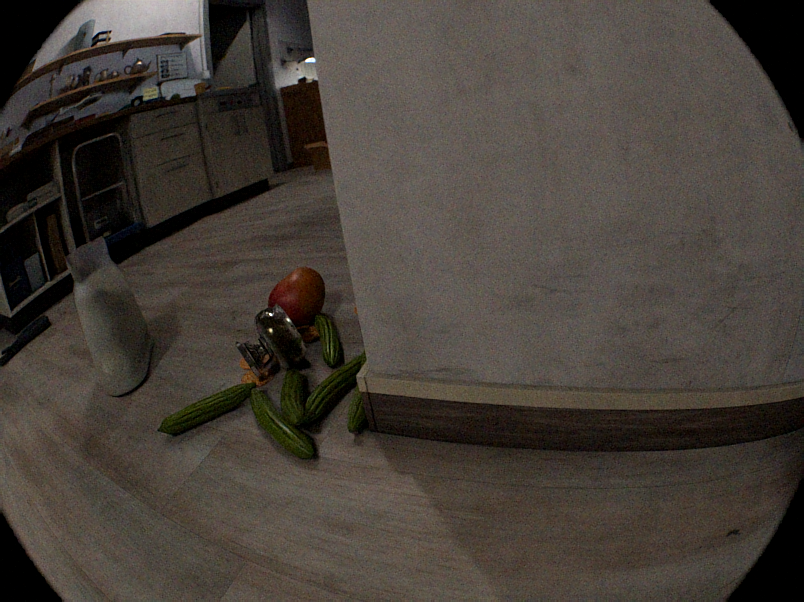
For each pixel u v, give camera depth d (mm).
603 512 381
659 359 394
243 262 1398
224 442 581
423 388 505
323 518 444
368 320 499
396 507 450
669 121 280
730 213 290
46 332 1141
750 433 366
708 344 361
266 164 2917
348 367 674
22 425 608
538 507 414
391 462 519
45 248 1486
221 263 1438
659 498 369
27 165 1312
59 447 556
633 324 389
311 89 3818
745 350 341
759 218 273
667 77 257
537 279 406
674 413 402
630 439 441
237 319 978
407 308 473
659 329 379
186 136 2181
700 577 235
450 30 313
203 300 1130
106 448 566
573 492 420
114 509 438
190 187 2293
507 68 316
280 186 3105
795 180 215
